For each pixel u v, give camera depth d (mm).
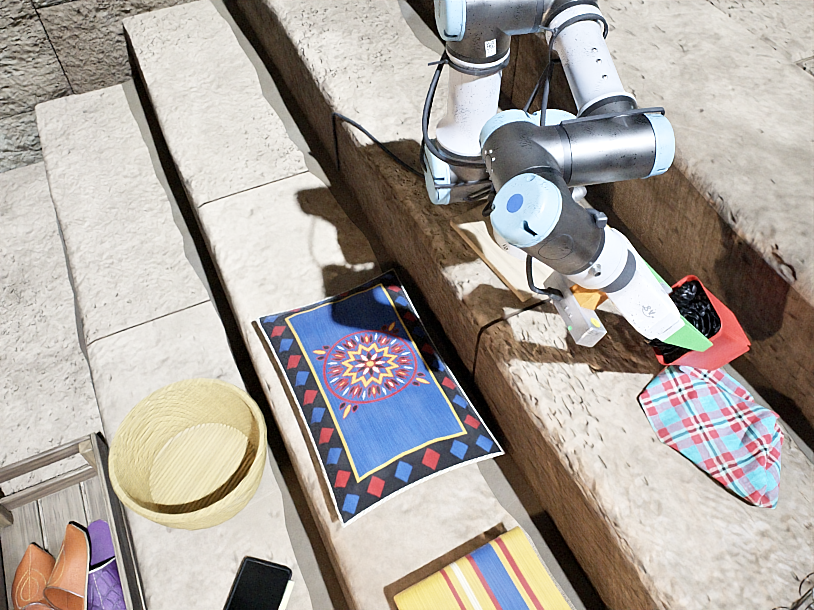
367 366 1049
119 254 1563
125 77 1957
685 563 778
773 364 899
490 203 665
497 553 924
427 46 1416
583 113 676
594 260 621
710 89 1017
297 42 1434
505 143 638
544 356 950
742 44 1092
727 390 915
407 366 1058
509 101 1296
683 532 800
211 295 1489
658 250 1041
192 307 1471
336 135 1353
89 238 1594
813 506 819
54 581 1216
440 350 1175
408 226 1144
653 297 661
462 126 846
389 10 1504
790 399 893
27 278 1762
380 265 1297
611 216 1110
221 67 1693
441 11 734
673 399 895
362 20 1478
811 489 832
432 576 908
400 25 1467
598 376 930
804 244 827
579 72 693
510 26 736
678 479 839
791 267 821
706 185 909
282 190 1423
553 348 958
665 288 815
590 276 637
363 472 968
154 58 1717
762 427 848
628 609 845
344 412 1009
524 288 1005
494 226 593
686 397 891
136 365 1380
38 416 1518
